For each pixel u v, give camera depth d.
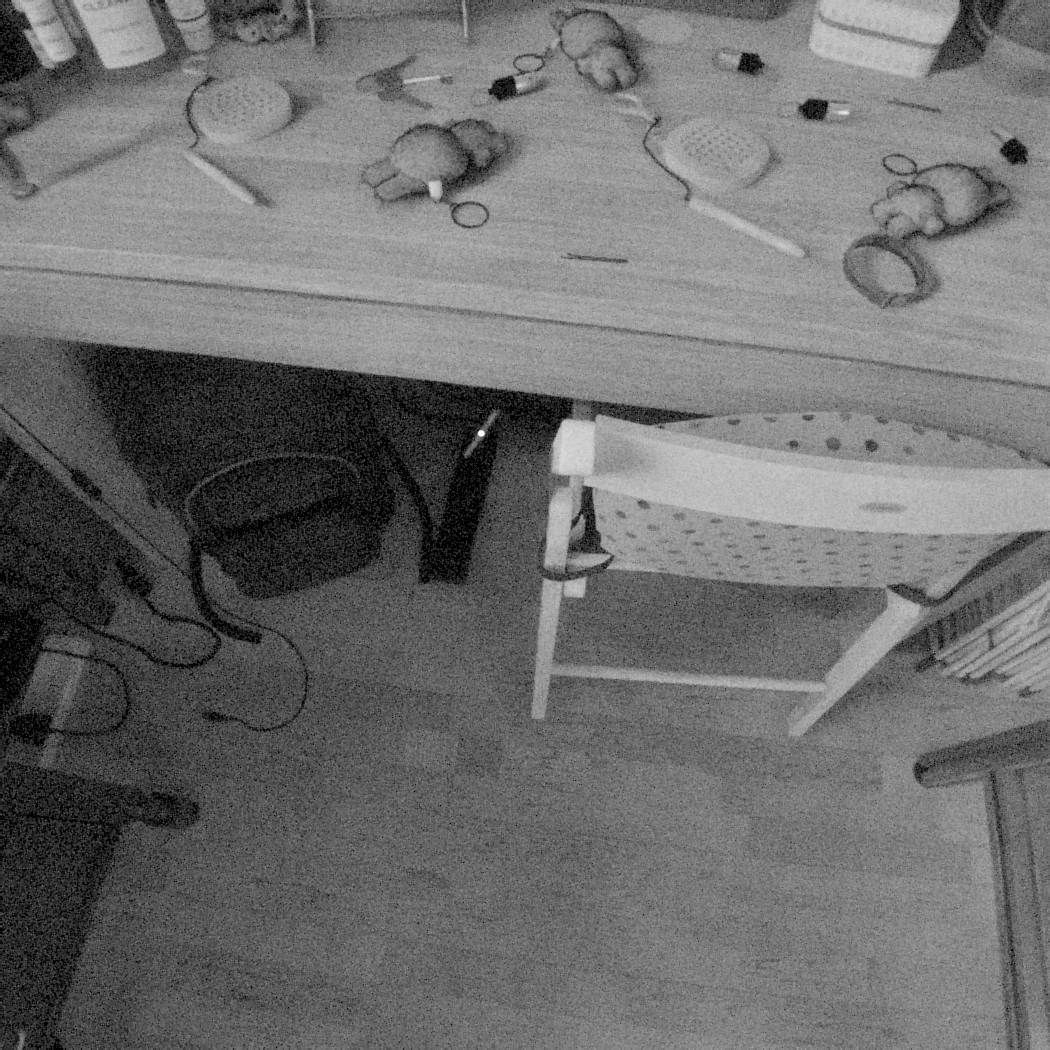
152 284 0.556
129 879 0.981
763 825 1.028
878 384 0.541
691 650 1.150
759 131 0.585
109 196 0.540
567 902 0.979
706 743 1.082
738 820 1.031
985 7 0.702
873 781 1.057
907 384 0.536
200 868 0.991
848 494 0.439
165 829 1.014
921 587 0.725
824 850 1.012
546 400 1.303
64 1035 0.888
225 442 0.867
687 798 1.045
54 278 0.564
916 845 1.014
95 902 0.764
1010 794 0.839
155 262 0.516
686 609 1.183
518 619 1.172
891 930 0.962
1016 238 0.531
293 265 0.504
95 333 0.627
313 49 0.621
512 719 1.096
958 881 0.991
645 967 0.942
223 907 0.968
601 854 1.009
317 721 1.091
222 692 1.109
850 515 0.463
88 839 0.740
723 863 1.004
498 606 1.182
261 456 0.904
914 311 0.492
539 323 0.539
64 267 0.533
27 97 0.586
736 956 0.948
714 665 1.139
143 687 1.110
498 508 1.267
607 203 0.538
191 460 0.872
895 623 0.785
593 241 0.518
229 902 0.971
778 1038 0.902
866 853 1.010
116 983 0.920
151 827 1.014
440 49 0.636
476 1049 0.895
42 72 0.624
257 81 0.593
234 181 0.532
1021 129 0.600
